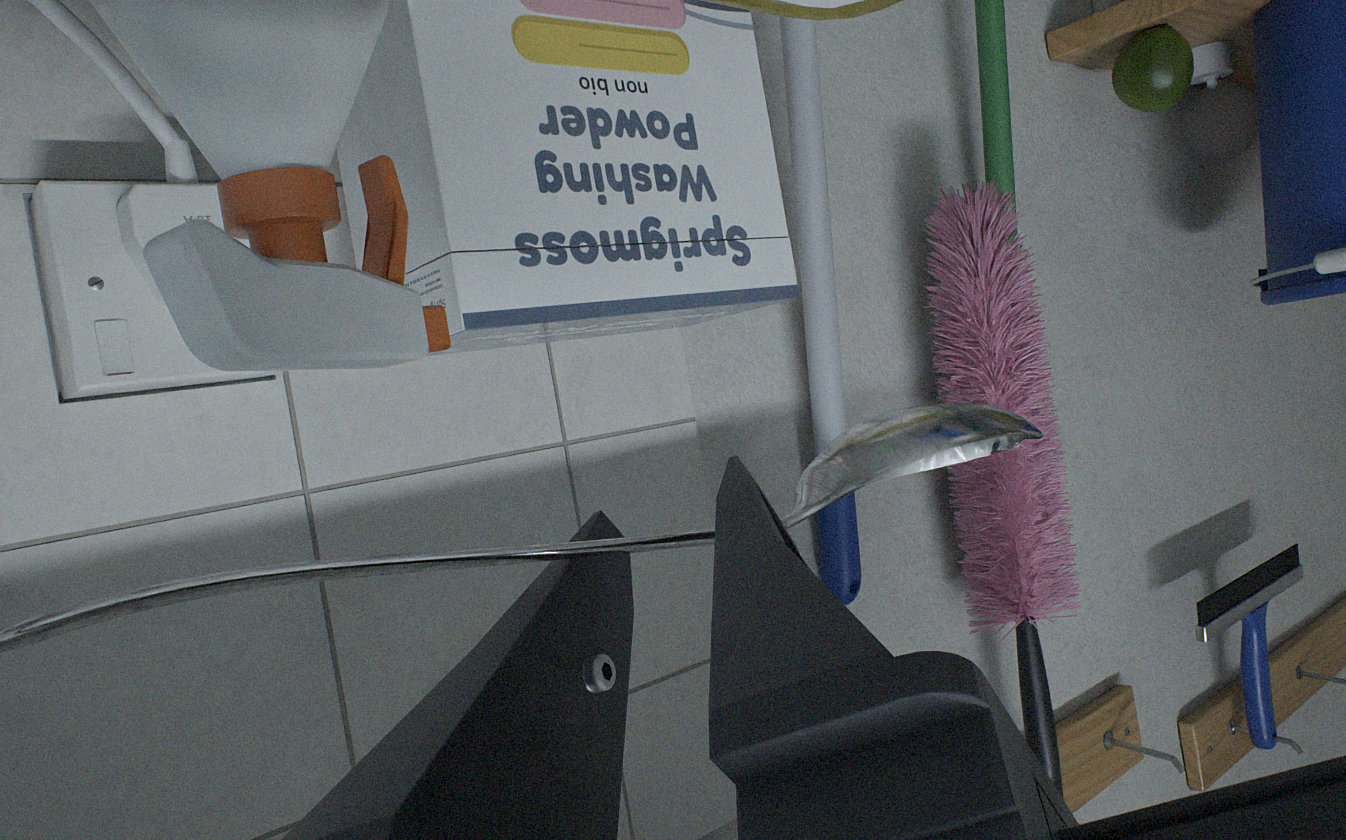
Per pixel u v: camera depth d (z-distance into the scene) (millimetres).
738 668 121
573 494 601
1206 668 1103
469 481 559
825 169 702
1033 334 768
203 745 461
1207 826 107
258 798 473
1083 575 964
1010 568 777
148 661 450
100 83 463
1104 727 925
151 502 458
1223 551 1159
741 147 524
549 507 590
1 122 436
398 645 524
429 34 422
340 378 519
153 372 437
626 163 478
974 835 99
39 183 422
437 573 541
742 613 132
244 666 475
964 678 106
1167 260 1148
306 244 307
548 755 158
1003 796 99
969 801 100
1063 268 1001
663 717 626
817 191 697
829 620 121
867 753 109
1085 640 954
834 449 202
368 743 508
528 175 445
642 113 487
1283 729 1211
